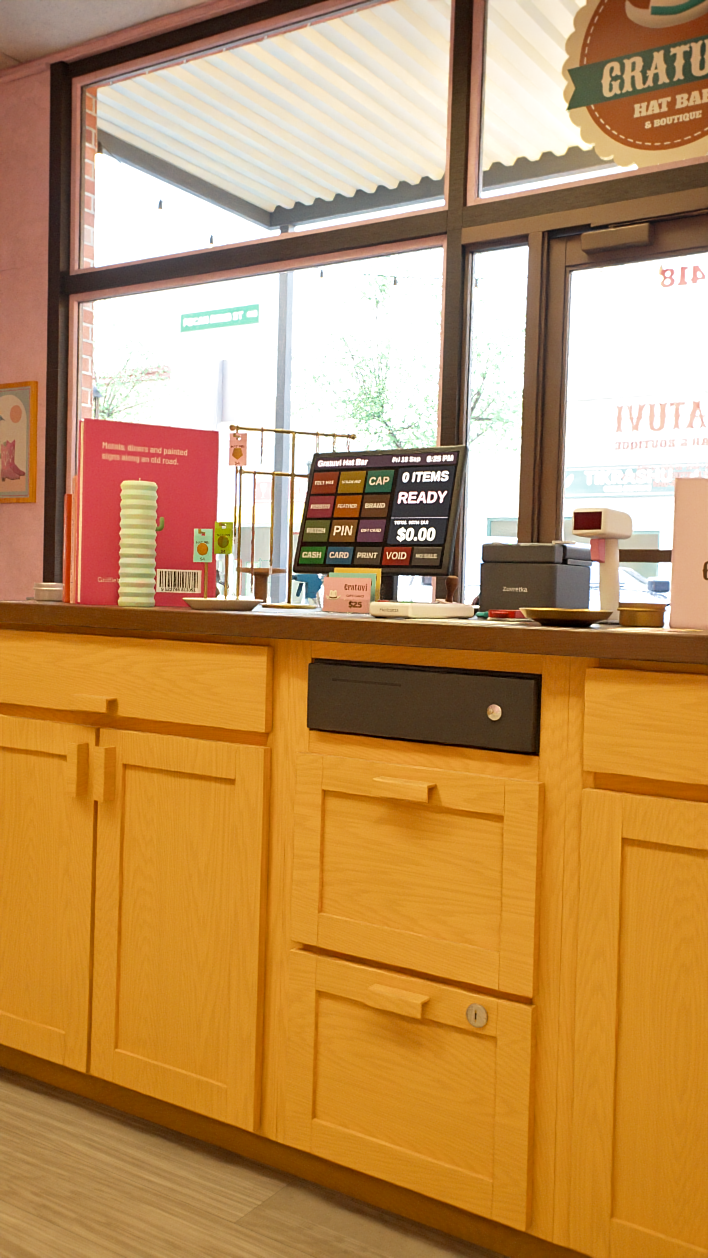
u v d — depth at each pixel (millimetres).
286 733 1765
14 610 2036
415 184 6720
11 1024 2080
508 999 1557
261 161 6449
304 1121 1727
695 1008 1413
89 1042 1982
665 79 3371
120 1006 1944
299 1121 1732
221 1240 1665
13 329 4811
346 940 1683
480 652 1582
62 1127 1990
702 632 1464
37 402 4734
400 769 1630
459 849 1589
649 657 1409
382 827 1657
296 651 1753
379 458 2137
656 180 3346
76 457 4731
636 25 3418
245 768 1783
